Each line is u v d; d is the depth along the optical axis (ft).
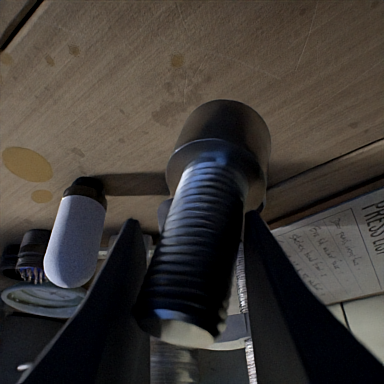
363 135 0.500
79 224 0.492
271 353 0.187
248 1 0.332
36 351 1.244
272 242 0.196
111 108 0.443
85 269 0.475
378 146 0.522
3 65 0.384
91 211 0.519
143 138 0.492
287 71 0.402
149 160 0.535
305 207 0.666
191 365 1.244
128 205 0.649
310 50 0.379
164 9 0.336
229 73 0.402
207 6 0.335
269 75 0.406
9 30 0.351
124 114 0.452
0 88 0.411
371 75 0.410
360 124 0.480
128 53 0.376
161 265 0.178
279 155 0.534
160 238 0.207
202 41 0.366
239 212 0.227
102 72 0.396
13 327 1.235
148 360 0.242
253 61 0.389
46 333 1.302
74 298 1.067
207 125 0.233
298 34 0.362
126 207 0.655
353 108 0.454
